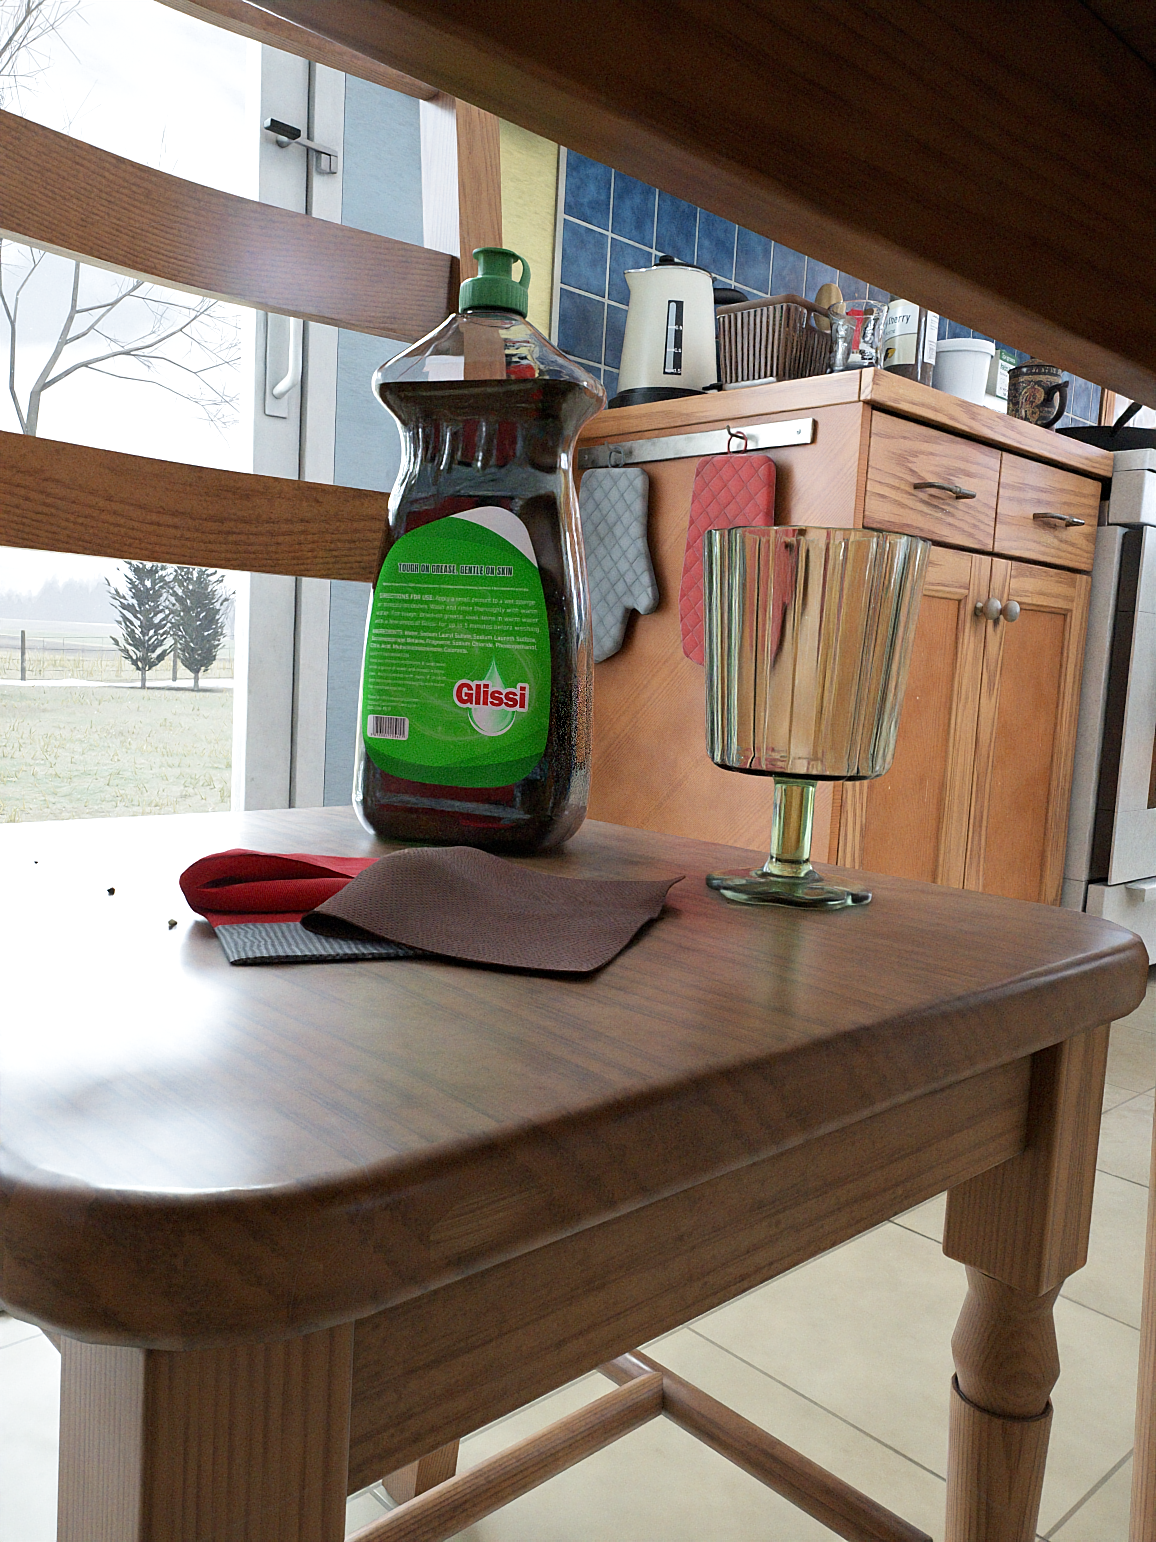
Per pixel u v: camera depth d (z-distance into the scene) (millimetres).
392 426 1725
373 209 1667
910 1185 397
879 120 272
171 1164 210
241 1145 220
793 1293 1051
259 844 534
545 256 1882
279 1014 296
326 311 652
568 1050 282
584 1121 246
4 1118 226
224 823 587
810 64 253
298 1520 229
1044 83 318
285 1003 306
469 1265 227
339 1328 230
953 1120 413
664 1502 783
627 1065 274
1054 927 455
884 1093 322
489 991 326
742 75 240
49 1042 268
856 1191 375
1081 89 332
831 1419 879
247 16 631
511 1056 275
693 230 2088
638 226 1999
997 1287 466
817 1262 1108
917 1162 399
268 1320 201
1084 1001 403
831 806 1540
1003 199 311
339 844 546
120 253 581
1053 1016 388
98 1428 221
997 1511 473
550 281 1894
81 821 569
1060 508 1871
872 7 265
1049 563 1874
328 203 1619
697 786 1704
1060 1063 443
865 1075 314
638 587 1733
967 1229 472
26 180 544
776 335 1597
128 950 347
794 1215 353
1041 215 325
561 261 1896
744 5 238
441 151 695
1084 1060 455
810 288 2325
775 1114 288
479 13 196
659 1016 313
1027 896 1961
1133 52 350
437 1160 222
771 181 249
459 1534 746
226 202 615
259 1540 224
